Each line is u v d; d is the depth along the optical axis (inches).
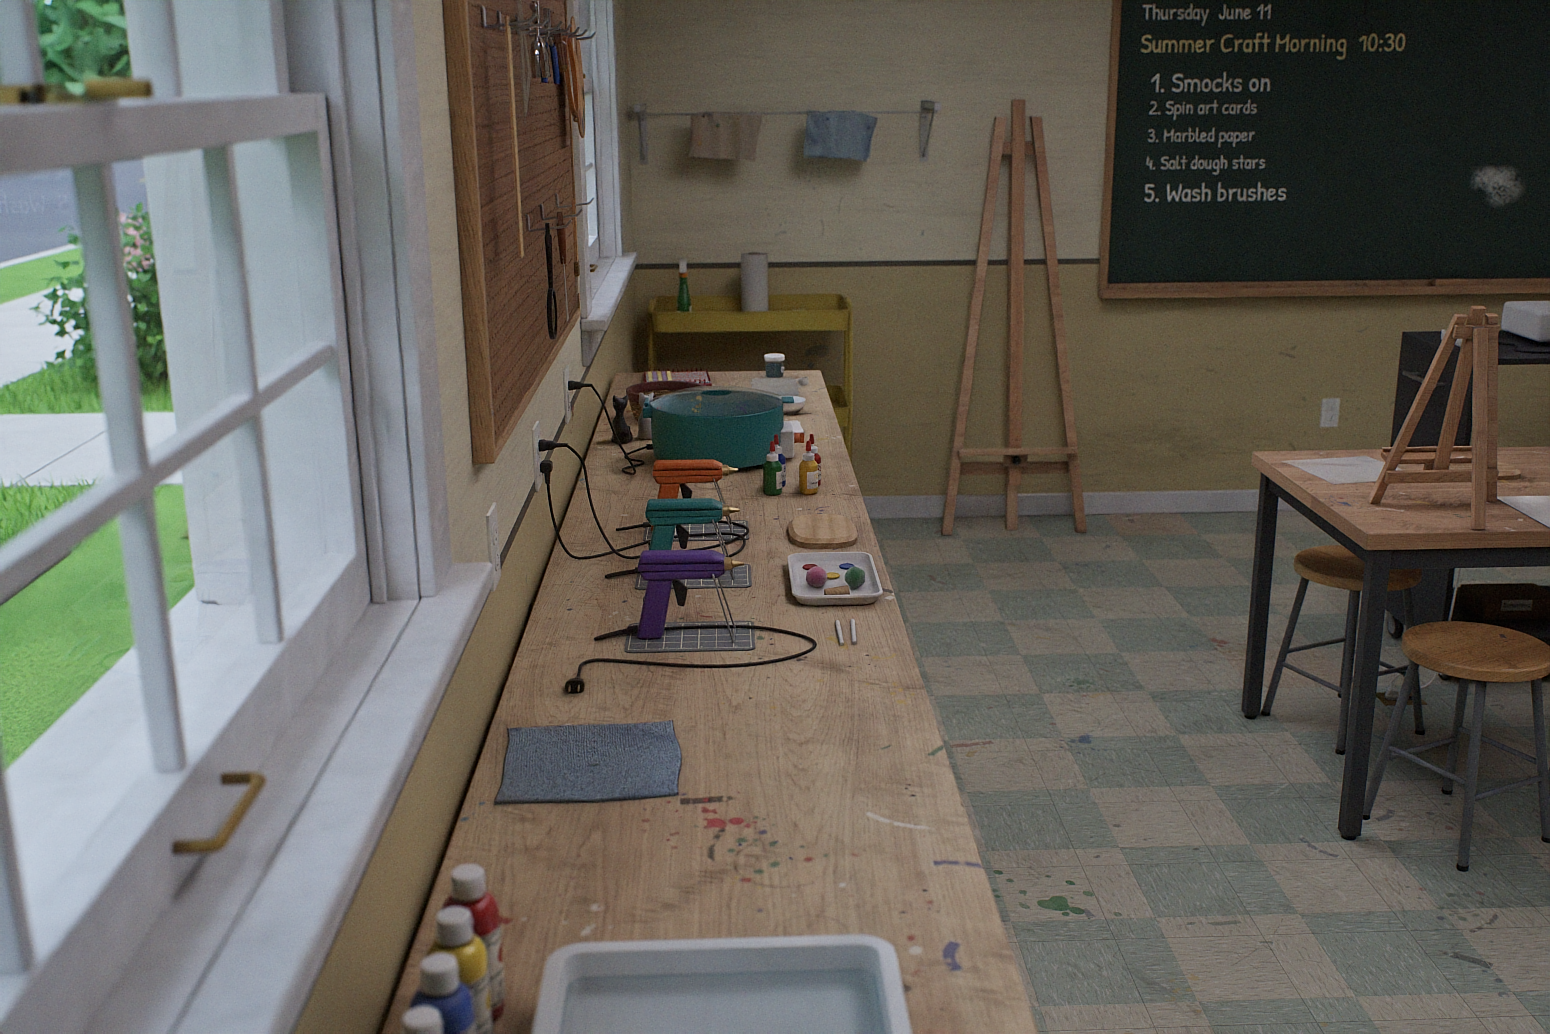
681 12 219.88
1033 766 155.49
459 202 78.15
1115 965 120.87
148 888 40.96
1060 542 229.08
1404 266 234.13
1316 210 231.16
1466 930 125.44
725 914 63.78
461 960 52.18
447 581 69.59
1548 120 228.90
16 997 33.49
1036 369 236.72
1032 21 222.29
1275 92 226.05
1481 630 140.37
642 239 228.61
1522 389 240.96
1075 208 230.08
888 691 86.58
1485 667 131.72
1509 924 126.27
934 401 237.44
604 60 185.15
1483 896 130.56
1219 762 156.10
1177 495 242.83
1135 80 224.70
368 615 65.28
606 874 67.02
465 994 50.06
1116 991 117.46
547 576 106.75
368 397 64.31
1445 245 233.50
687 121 224.14
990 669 180.72
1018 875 134.47
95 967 37.49
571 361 134.90
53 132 36.00
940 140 226.44
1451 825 142.82
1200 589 207.99
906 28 221.82
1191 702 170.93
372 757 51.71
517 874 67.07
